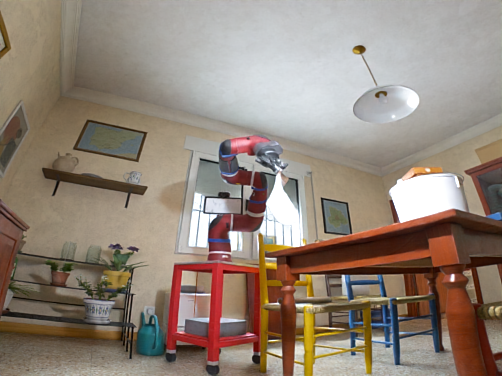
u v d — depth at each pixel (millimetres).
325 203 3402
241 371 1213
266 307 1356
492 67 2062
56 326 1625
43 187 2062
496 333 1656
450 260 591
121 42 2023
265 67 2339
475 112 2725
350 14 1745
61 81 2304
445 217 604
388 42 1968
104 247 2082
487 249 727
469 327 500
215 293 1345
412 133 3244
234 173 1415
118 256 1941
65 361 1083
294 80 2489
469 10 1577
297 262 1147
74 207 2115
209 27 1917
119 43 2031
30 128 2032
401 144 3511
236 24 1890
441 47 1939
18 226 1131
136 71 2369
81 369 1007
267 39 2031
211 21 1861
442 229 636
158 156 2695
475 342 482
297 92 2651
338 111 2916
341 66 2281
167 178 2628
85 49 2060
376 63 2210
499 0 1493
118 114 2708
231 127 3219
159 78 2472
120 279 1684
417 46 1968
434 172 1074
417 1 1566
